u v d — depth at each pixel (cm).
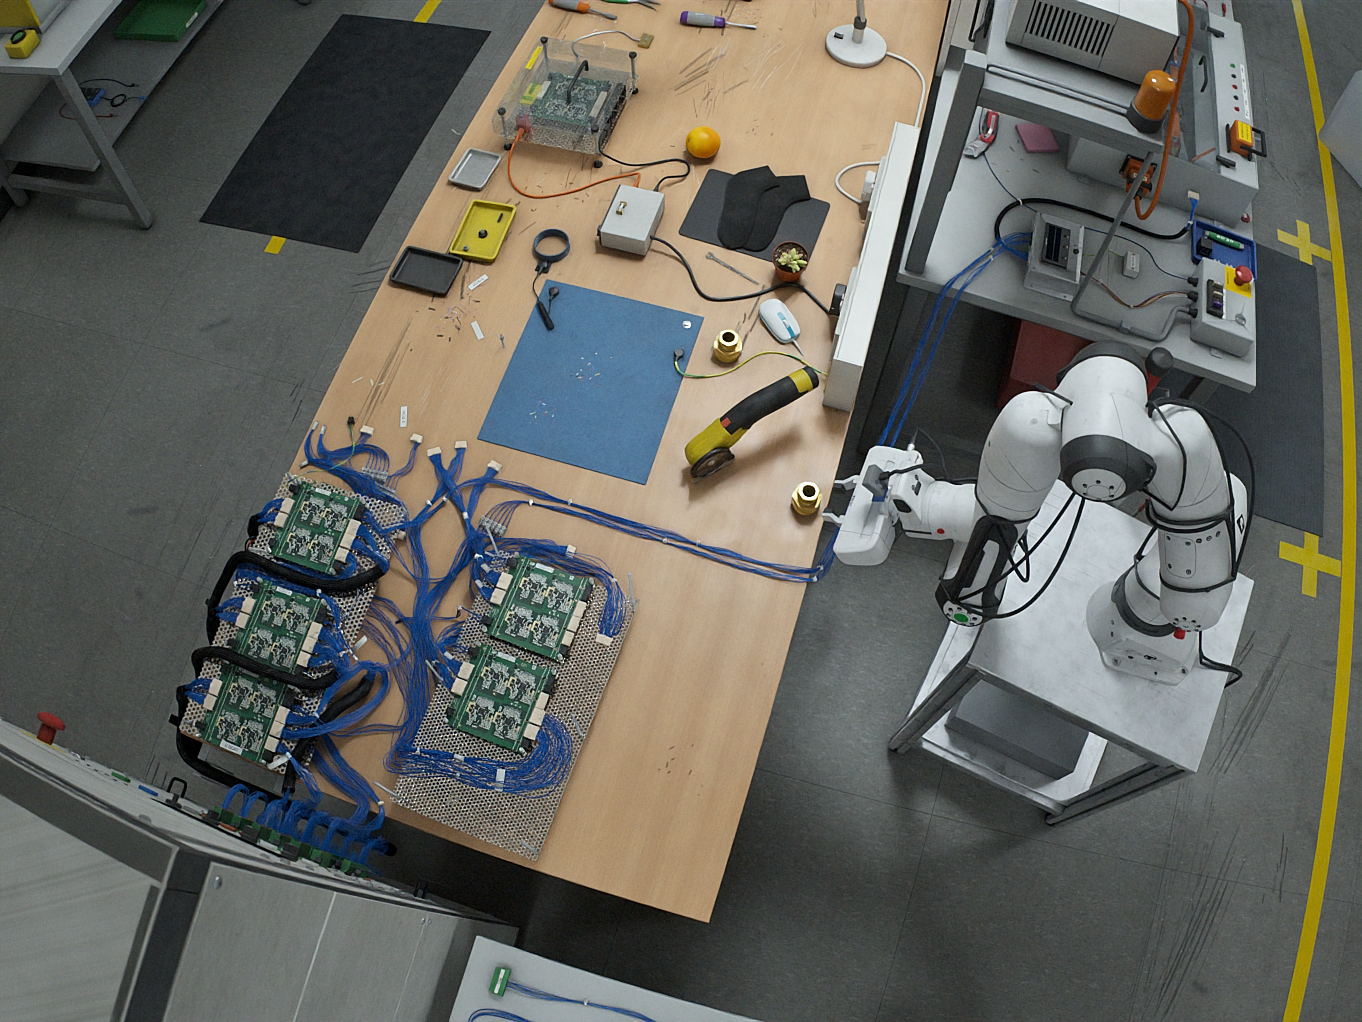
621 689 162.4
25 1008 55.7
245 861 77.3
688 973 218.2
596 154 199.0
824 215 198.8
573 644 161.3
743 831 231.1
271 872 78.7
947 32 206.3
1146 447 121.3
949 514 154.0
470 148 203.3
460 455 177.1
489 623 160.1
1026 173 205.4
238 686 156.0
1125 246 198.7
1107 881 225.7
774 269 193.6
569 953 219.5
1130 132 145.7
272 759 151.6
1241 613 174.4
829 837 230.7
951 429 271.6
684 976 217.9
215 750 235.0
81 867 60.1
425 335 187.2
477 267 193.2
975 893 225.3
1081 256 191.8
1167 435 122.5
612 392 182.6
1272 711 241.6
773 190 199.9
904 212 300.0
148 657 243.6
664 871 151.5
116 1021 56.1
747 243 194.6
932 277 193.8
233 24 336.9
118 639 245.2
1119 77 149.5
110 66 296.7
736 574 170.1
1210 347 189.6
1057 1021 212.7
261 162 307.0
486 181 200.0
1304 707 241.9
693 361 185.4
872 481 157.5
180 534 257.0
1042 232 193.8
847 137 207.6
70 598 249.1
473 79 320.7
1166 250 198.8
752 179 200.6
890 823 232.0
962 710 217.1
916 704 229.0
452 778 152.8
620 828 153.9
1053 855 228.5
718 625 166.7
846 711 242.3
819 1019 214.1
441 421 180.3
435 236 196.2
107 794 76.1
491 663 158.5
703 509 174.4
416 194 300.8
